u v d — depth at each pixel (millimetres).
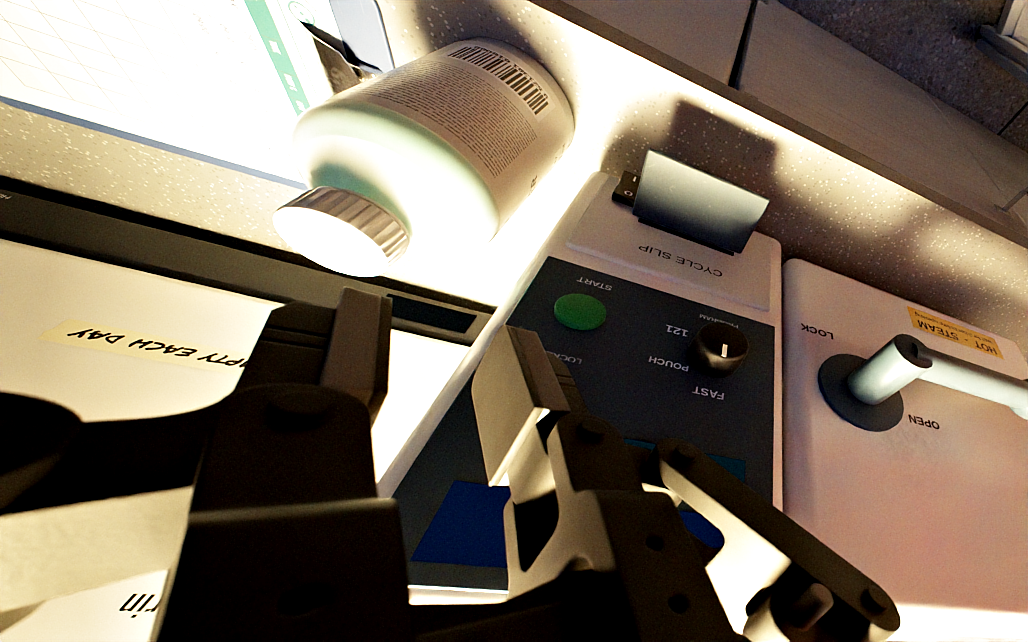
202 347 286
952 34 890
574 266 208
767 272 274
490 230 197
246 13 221
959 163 586
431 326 368
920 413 258
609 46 233
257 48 234
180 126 269
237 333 300
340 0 216
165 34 229
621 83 248
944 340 330
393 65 241
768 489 178
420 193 167
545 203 316
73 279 279
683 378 195
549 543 60
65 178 305
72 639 198
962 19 869
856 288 320
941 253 349
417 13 222
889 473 216
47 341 256
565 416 74
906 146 511
